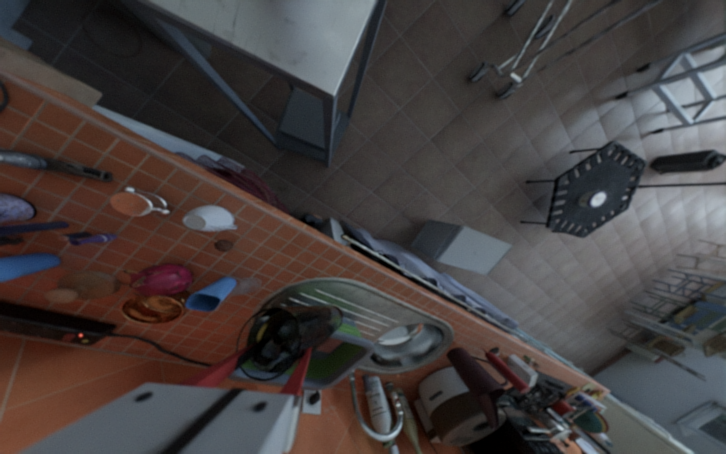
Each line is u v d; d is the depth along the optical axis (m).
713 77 1.653
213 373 0.137
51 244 0.365
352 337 0.491
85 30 0.811
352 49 0.341
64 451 0.066
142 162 0.348
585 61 1.346
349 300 0.594
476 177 1.525
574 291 2.570
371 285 0.585
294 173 1.215
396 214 1.497
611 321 3.236
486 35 1.147
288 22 0.309
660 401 3.305
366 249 0.636
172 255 0.423
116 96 0.908
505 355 0.969
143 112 0.950
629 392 3.568
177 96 0.955
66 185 0.336
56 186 0.334
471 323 0.788
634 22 1.313
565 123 1.509
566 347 3.251
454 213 1.617
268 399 0.098
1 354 0.385
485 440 0.814
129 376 0.460
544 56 1.270
